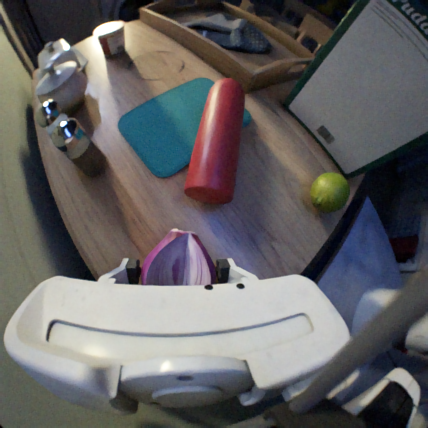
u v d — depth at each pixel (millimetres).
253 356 58
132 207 192
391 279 314
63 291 74
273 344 66
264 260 208
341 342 58
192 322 76
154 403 51
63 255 183
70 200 178
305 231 227
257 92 271
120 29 186
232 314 84
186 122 225
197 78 250
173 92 234
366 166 214
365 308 253
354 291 280
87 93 212
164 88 237
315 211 238
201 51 257
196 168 164
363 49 101
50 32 430
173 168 208
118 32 189
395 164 1620
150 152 207
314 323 74
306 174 249
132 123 211
